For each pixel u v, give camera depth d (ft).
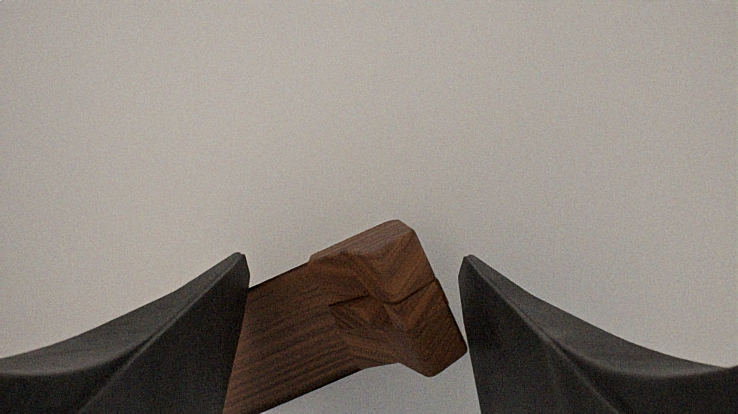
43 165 0.637
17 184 0.636
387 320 0.474
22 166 0.636
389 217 0.650
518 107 0.654
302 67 0.645
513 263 0.655
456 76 0.651
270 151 0.645
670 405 0.189
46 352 0.250
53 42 0.636
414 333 0.436
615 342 0.285
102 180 0.639
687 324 0.663
